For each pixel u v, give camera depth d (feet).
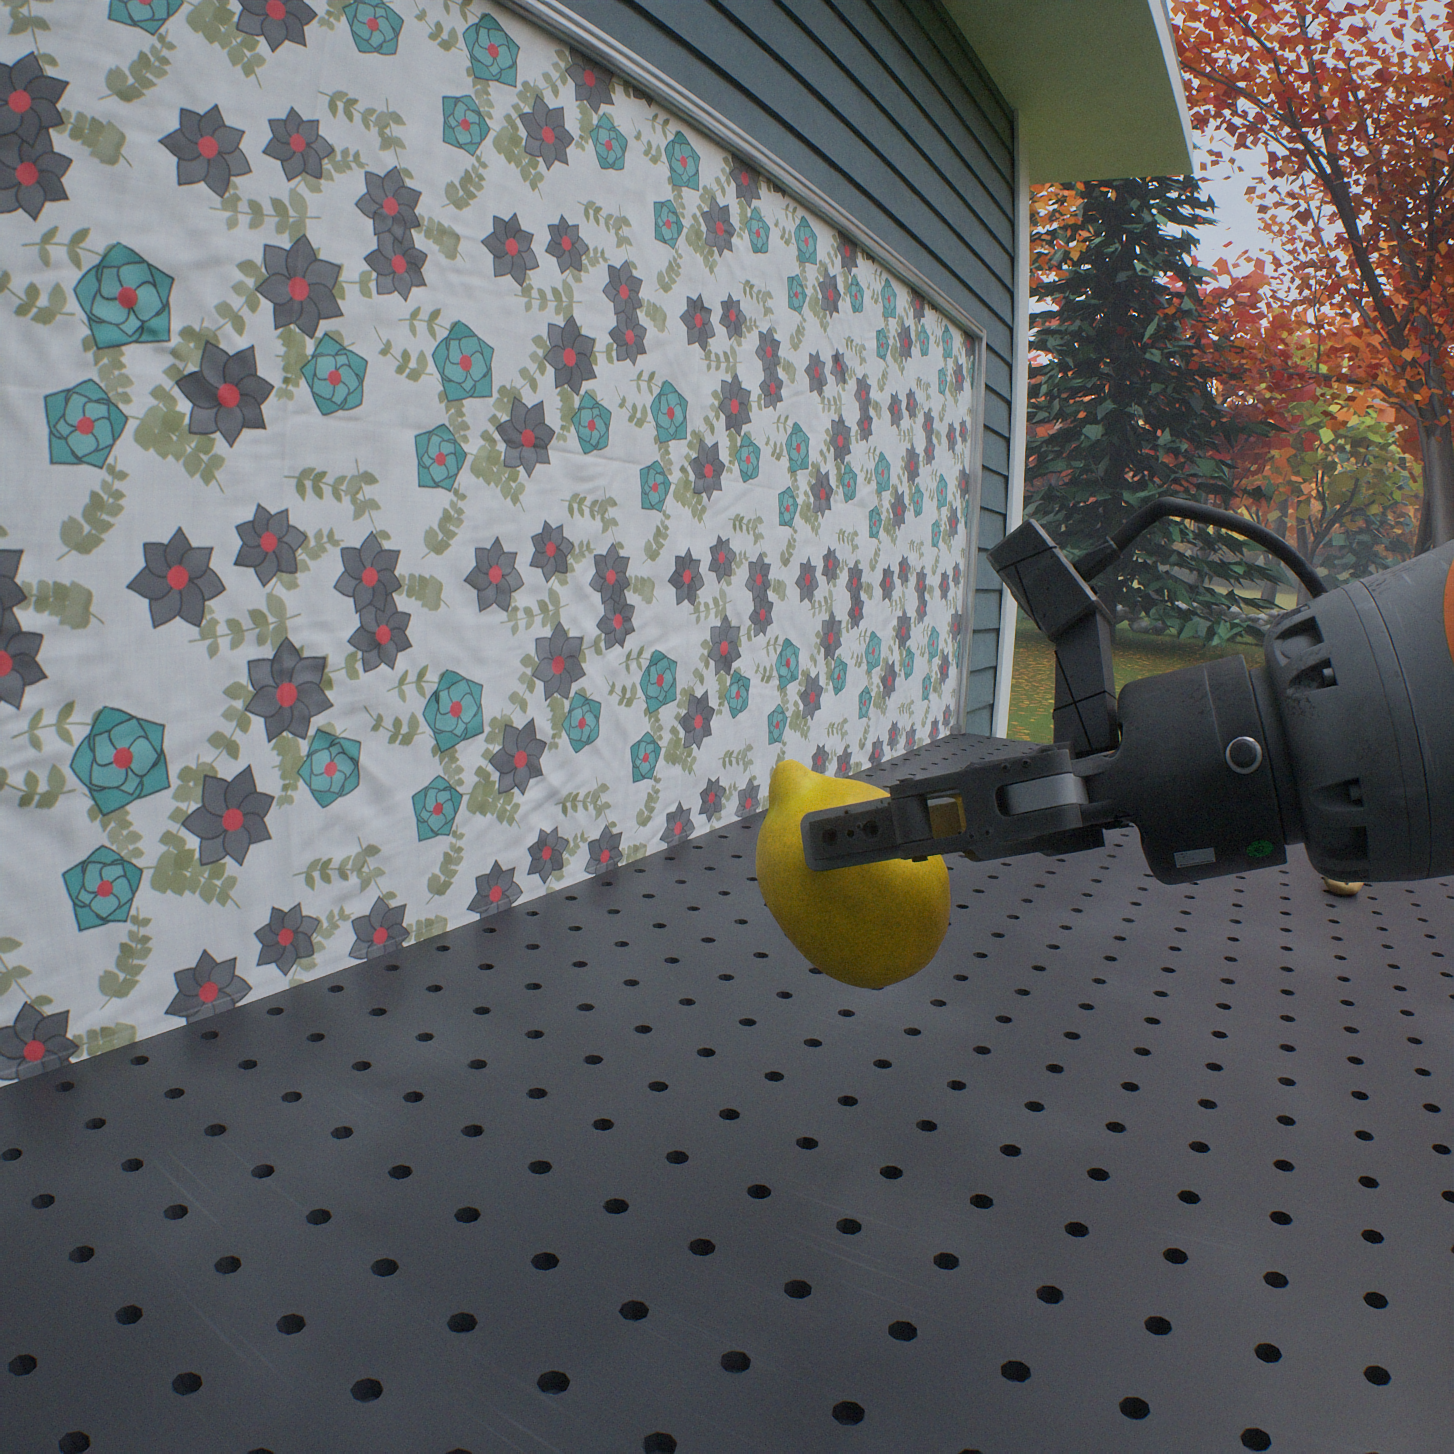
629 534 2.859
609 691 2.870
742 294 3.226
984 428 7.107
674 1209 1.334
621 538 2.828
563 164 2.366
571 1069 1.743
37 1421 0.722
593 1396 0.948
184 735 1.695
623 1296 1.133
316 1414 0.855
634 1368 1.000
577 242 2.469
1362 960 2.263
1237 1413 0.869
